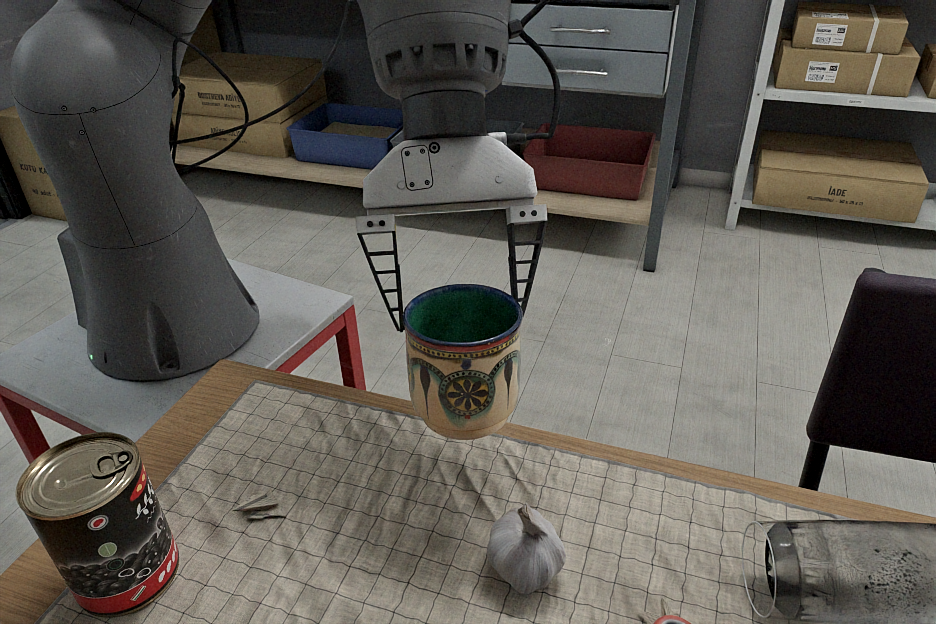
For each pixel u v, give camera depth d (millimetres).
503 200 521
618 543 536
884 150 2415
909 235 2448
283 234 2555
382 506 570
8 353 1005
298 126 2647
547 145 2604
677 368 1880
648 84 1966
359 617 490
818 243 2416
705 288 2199
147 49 808
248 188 2893
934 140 2453
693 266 2309
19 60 749
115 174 796
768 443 1646
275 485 590
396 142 2444
